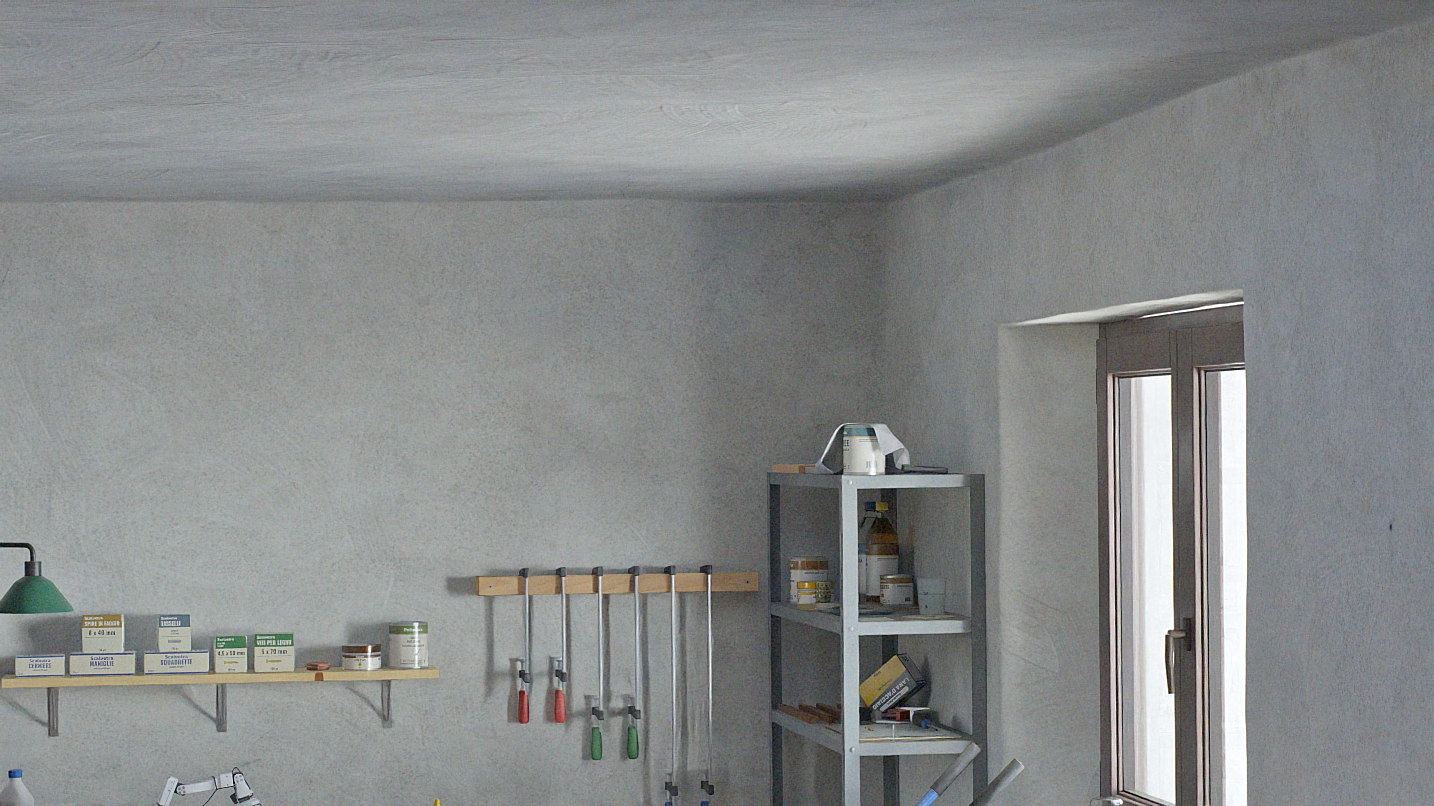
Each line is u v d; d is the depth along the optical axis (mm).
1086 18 4627
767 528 8003
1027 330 6980
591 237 7994
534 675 7963
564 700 7936
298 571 7860
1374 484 4797
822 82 5359
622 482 8006
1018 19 4599
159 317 7802
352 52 4860
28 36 4669
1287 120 5159
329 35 4616
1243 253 5386
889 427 8110
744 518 8057
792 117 5934
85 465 7768
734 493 8053
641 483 8014
